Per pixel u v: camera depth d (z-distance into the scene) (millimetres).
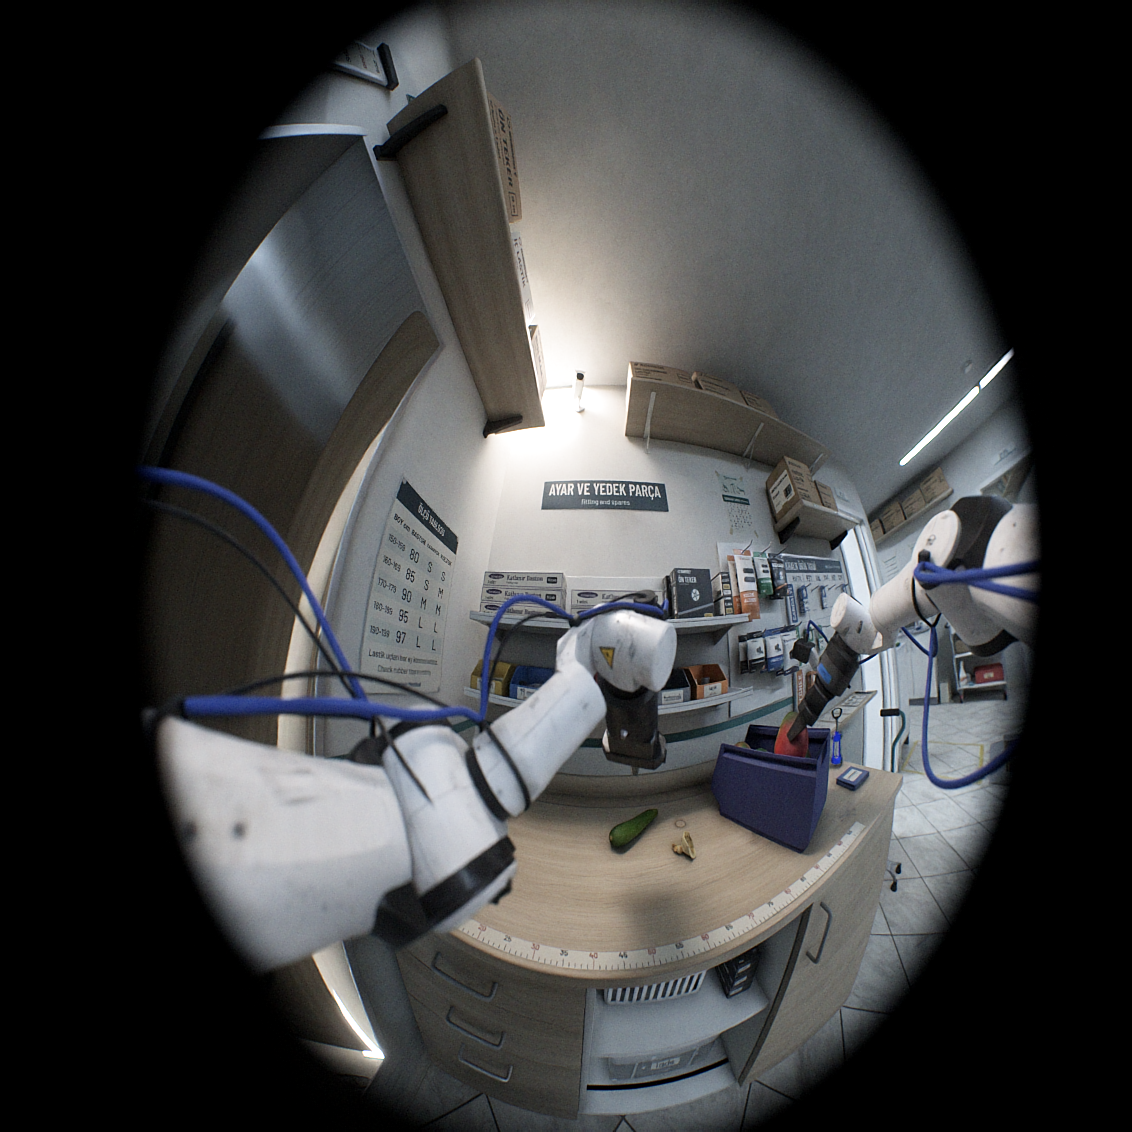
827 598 675
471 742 634
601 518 901
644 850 324
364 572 272
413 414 370
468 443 655
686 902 167
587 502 926
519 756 137
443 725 128
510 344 515
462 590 671
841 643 194
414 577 425
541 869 272
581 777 601
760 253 335
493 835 89
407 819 63
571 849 342
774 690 610
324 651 66
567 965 92
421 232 169
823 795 167
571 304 783
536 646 751
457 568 640
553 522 909
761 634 601
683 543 848
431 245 207
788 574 746
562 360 1063
